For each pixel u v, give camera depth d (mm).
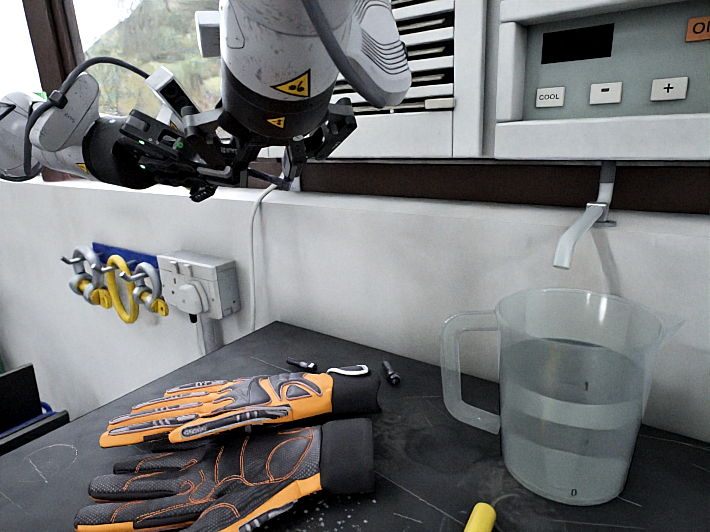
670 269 401
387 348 612
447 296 538
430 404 484
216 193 791
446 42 547
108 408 507
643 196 484
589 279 441
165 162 465
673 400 426
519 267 478
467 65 480
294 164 419
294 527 345
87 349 1216
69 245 1112
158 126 444
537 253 464
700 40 397
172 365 968
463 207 558
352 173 693
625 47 430
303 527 345
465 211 534
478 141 495
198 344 765
